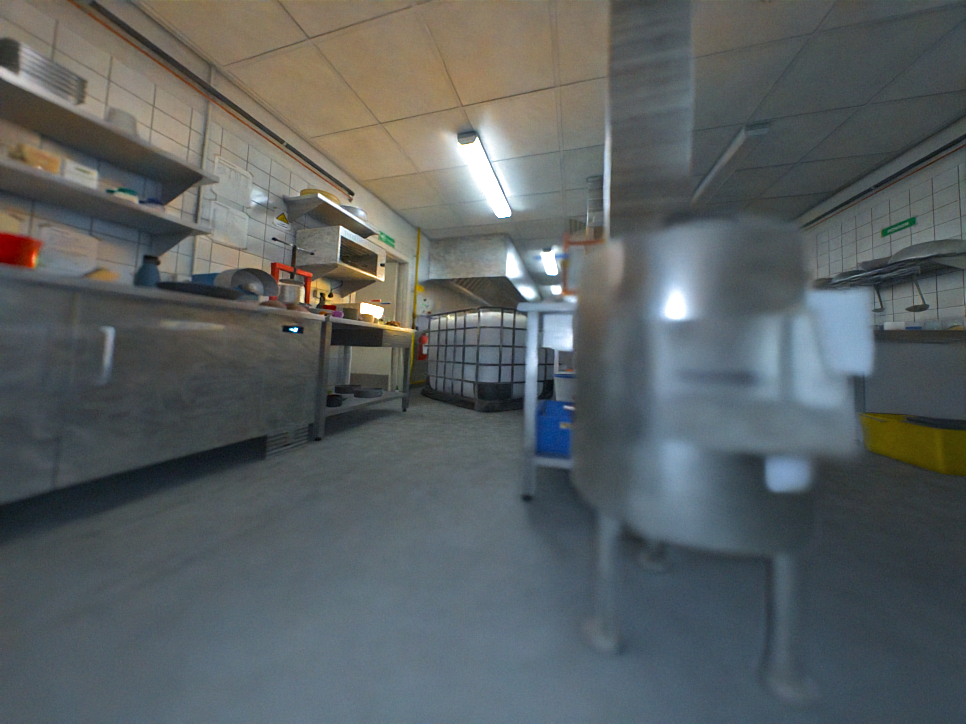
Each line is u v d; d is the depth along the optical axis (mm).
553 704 442
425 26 1497
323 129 2221
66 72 1111
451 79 1789
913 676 494
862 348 499
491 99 1924
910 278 2243
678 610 612
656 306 487
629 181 920
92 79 1311
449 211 3473
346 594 632
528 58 1650
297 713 424
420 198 3192
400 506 993
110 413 902
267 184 2060
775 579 486
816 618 600
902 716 438
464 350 2838
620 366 521
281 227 2164
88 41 1297
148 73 1484
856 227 2687
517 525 900
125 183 1414
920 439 1468
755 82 1761
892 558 789
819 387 373
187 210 1641
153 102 1501
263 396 1353
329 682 464
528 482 1047
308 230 2249
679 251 475
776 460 435
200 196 1683
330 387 2639
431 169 2678
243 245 1920
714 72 1705
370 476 1223
